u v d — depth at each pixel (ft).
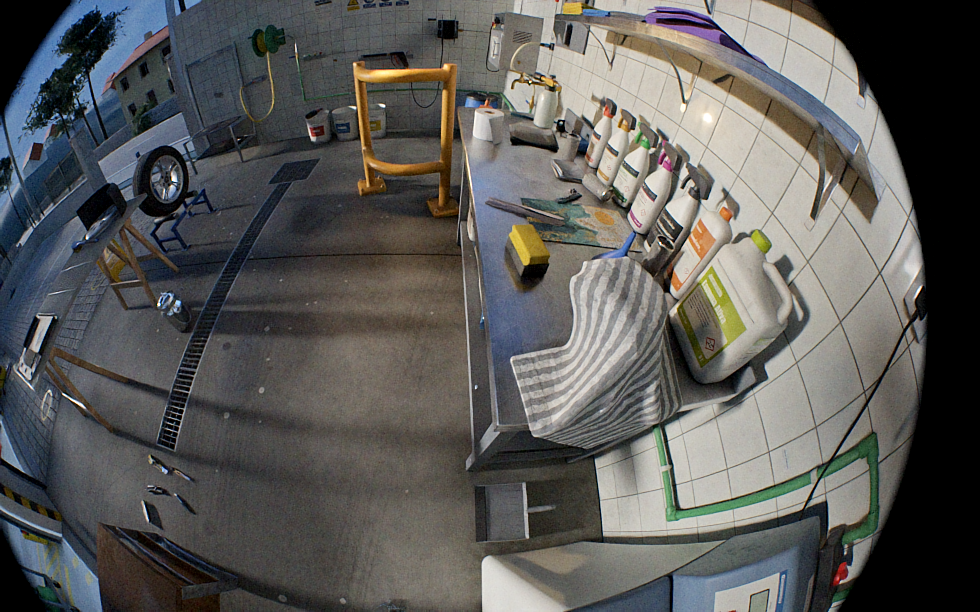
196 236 6.770
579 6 2.037
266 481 3.568
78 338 4.491
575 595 1.240
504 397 1.459
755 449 1.284
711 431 1.838
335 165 8.706
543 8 4.389
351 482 3.710
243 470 3.605
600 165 2.822
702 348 1.410
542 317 1.749
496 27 5.576
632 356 1.136
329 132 9.805
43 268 6.896
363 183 7.768
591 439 1.738
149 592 1.220
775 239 1.178
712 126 1.561
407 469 3.868
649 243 2.144
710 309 1.344
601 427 1.451
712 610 0.580
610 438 1.746
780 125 0.805
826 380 0.705
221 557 2.739
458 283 5.822
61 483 2.054
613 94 3.025
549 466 3.909
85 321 4.850
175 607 1.260
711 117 1.532
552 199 2.525
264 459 3.754
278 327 5.104
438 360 4.865
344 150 9.414
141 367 4.335
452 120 5.315
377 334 5.104
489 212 2.333
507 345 1.632
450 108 5.068
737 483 1.377
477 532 3.384
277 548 3.023
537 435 1.386
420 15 6.838
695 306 1.483
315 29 6.809
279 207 7.346
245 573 2.689
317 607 2.600
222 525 3.044
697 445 1.984
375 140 9.898
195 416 3.969
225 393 4.285
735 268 1.126
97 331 4.701
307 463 3.803
